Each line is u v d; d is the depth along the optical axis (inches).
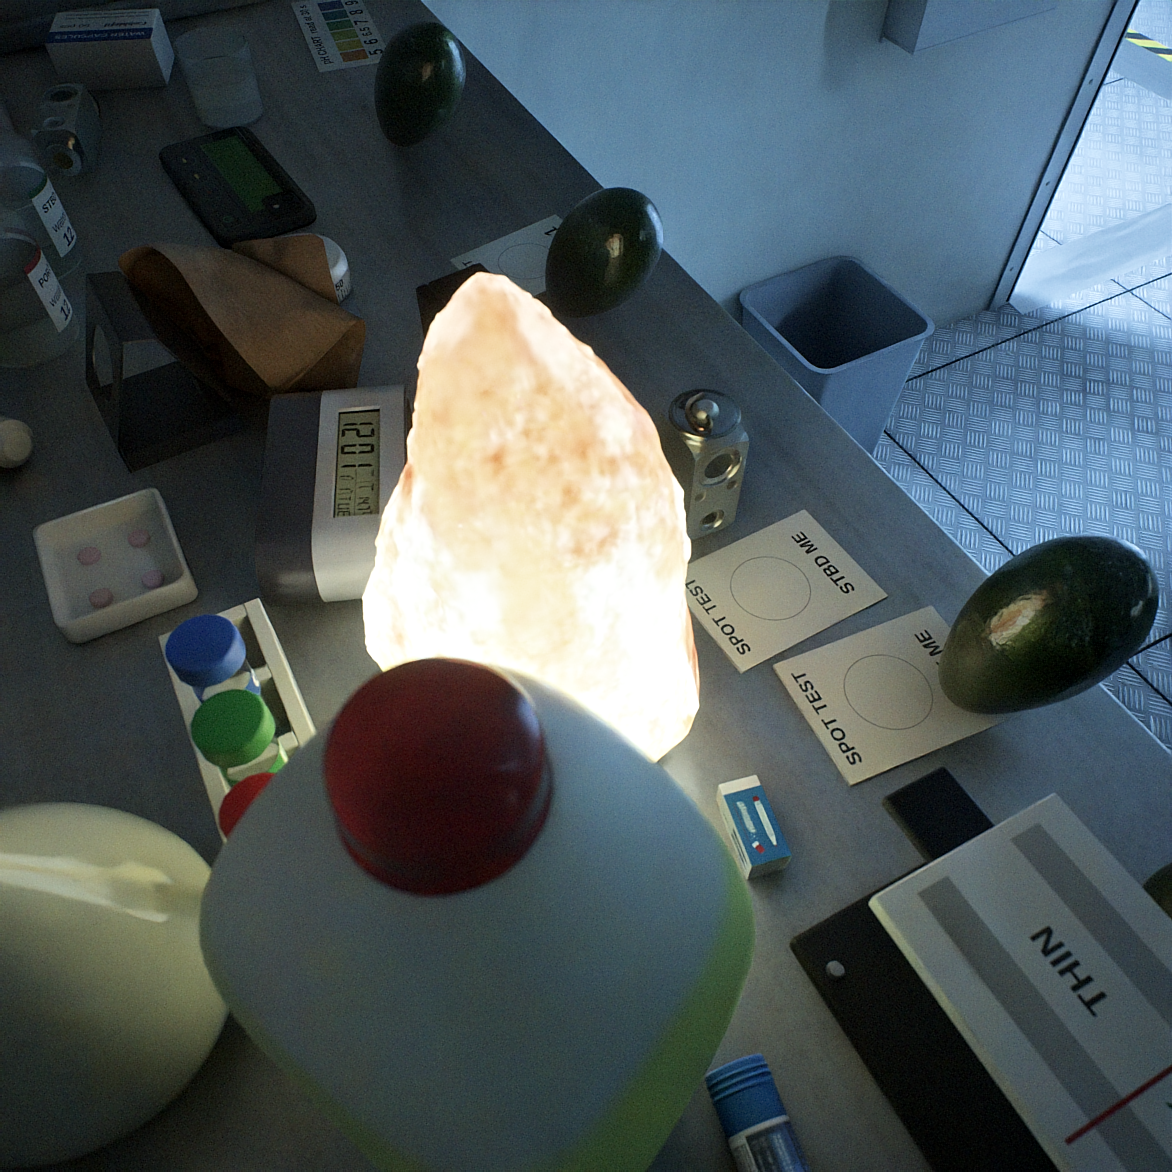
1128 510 69.47
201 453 24.07
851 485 23.24
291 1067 8.04
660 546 12.95
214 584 21.59
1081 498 70.21
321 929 6.95
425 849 6.22
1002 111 66.58
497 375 11.29
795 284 67.97
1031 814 13.80
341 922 6.85
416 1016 6.84
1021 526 68.66
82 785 18.67
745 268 65.48
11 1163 12.78
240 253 24.84
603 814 7.38
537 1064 7.08
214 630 15.39
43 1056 11.93
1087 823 18.03
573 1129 7.40
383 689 6.70
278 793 7.93
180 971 13.33
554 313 27.34
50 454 24.08
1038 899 13.07
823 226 66.20
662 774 8.66
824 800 18.33
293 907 7.15
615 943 7.30
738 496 21.29
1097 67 67.67
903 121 62.77
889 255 71.85
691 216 59.88
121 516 22.44
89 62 34.31
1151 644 62.86
